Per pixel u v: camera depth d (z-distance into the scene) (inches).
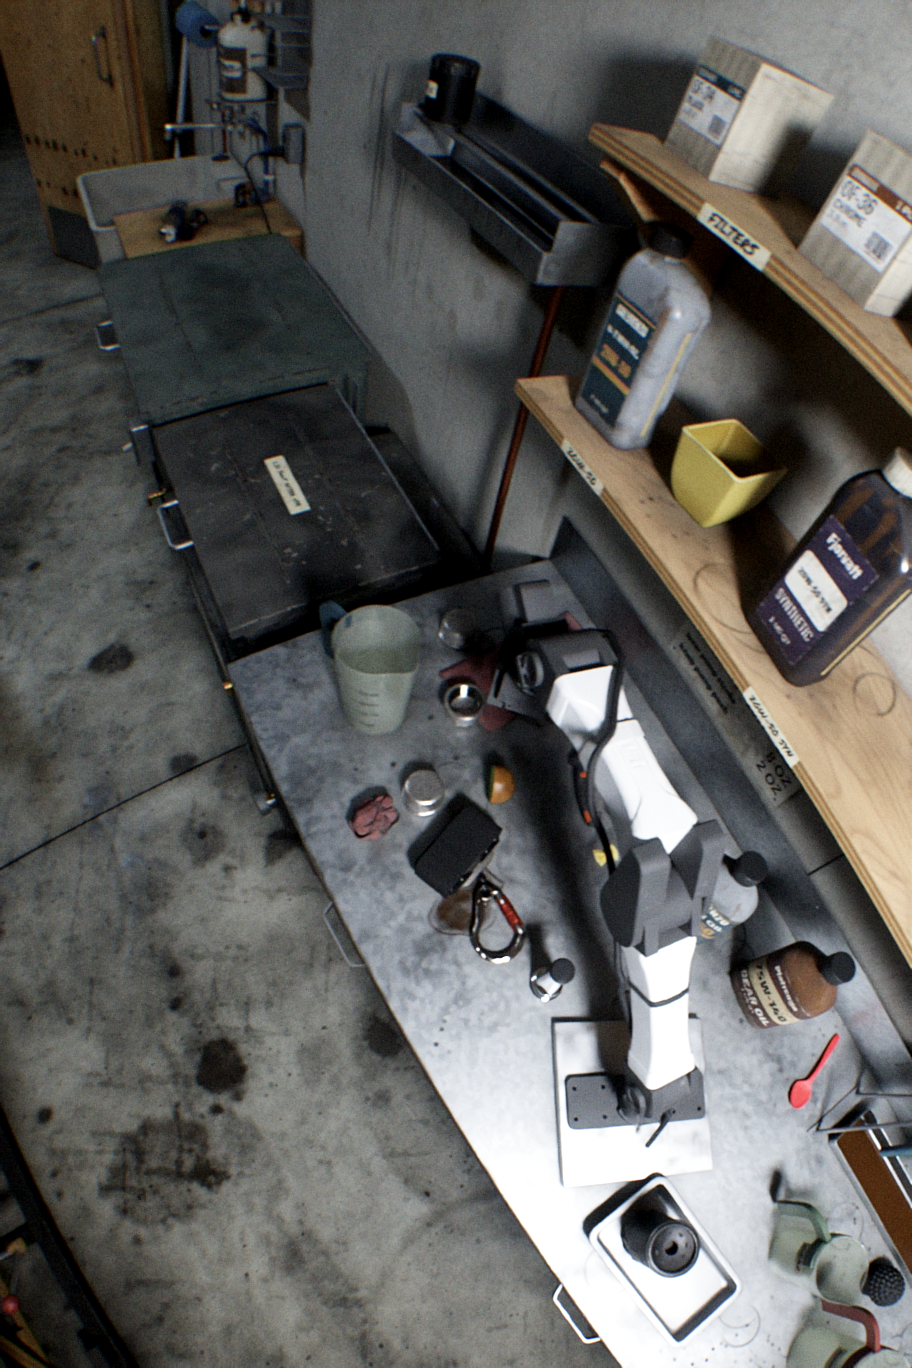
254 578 35.42
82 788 58.96
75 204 61.95
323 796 34.00
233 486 36.46
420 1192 61.69
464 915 35.02
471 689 37.22
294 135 36.90
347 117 31.95
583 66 18.39
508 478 38.65
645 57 16.43
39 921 54.26
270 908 63.76
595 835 38.96
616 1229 33.12
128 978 56.67
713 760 40.17
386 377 49.38
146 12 44.16
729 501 22.94
